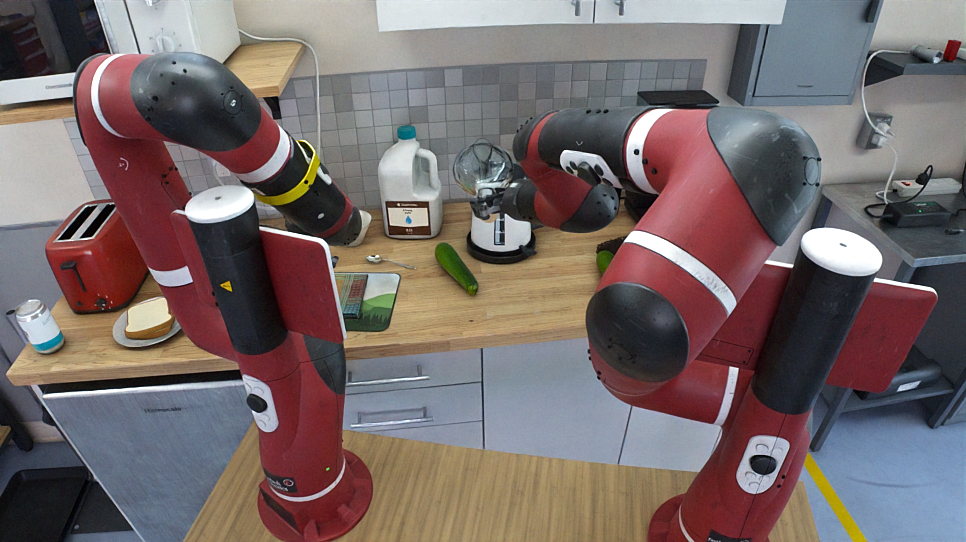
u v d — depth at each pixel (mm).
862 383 665
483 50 1501
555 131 694
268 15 1372
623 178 602
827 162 1846
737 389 742
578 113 673
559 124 692
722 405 752
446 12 1134
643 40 1536
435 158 1509
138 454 1339
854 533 1766
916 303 587
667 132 517
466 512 986
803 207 431
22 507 1854
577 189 828
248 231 666
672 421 1601
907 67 1474
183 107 590
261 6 1357
